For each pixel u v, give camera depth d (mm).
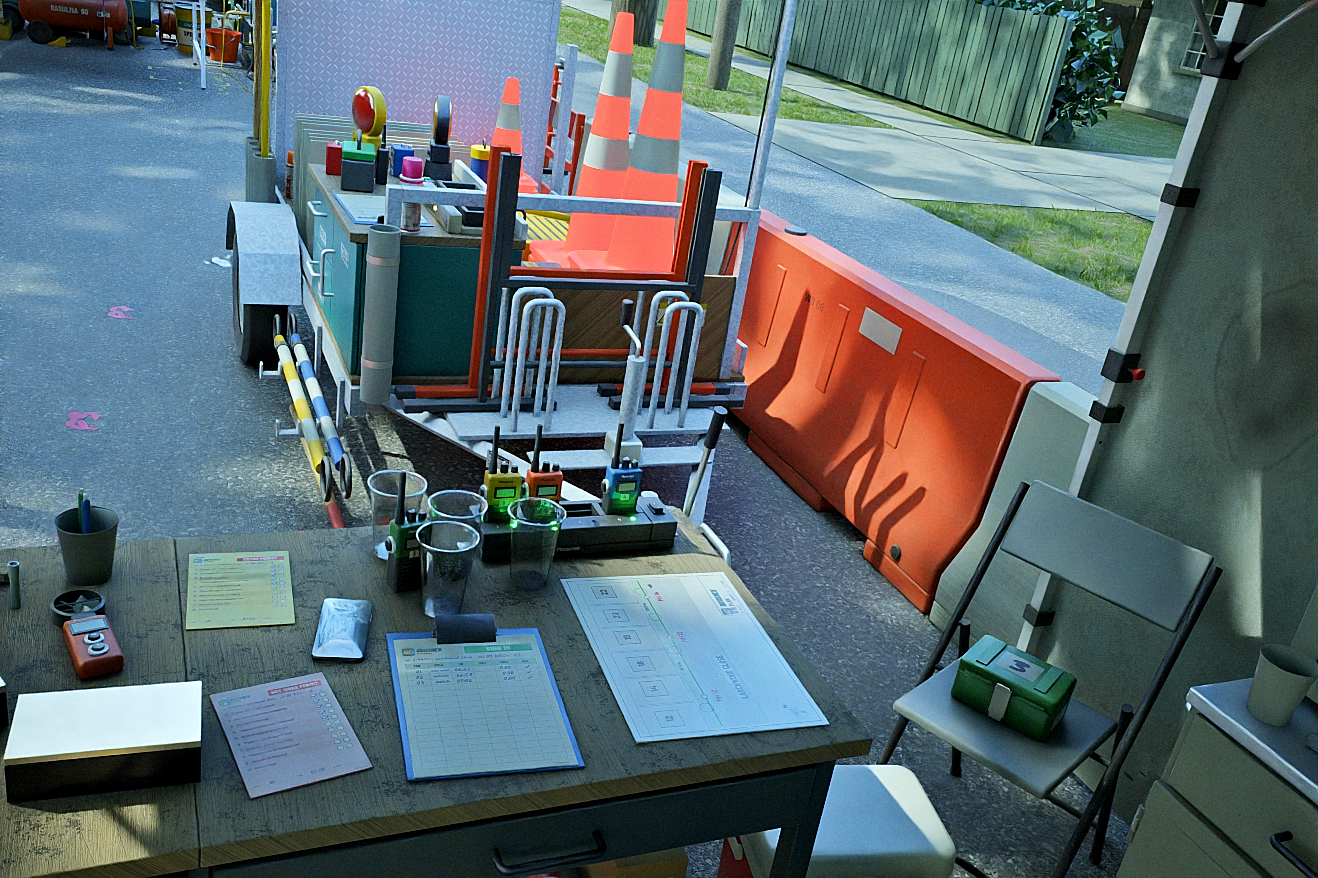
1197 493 2475
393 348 3399
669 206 3503
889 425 3805
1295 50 2249
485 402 3343
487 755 1500
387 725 1533
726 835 1657
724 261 4869
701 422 3527
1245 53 2303
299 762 1441
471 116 5407
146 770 1356
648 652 1774
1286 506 2278
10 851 1258
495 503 1958
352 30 5053
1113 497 2685
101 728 1357
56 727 1348
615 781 1505
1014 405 3310
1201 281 2454
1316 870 1565
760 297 4589
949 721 2276
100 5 10366
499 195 3093
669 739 1592
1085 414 3085
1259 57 2320
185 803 1356
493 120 5454
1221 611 2424
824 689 1761
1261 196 2321
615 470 2033
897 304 3820
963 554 3412
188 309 4931
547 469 1984
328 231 3672
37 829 1290
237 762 1425
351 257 3309
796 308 4351
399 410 3368
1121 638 2681
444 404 3286
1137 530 2364
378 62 5149
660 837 1606
